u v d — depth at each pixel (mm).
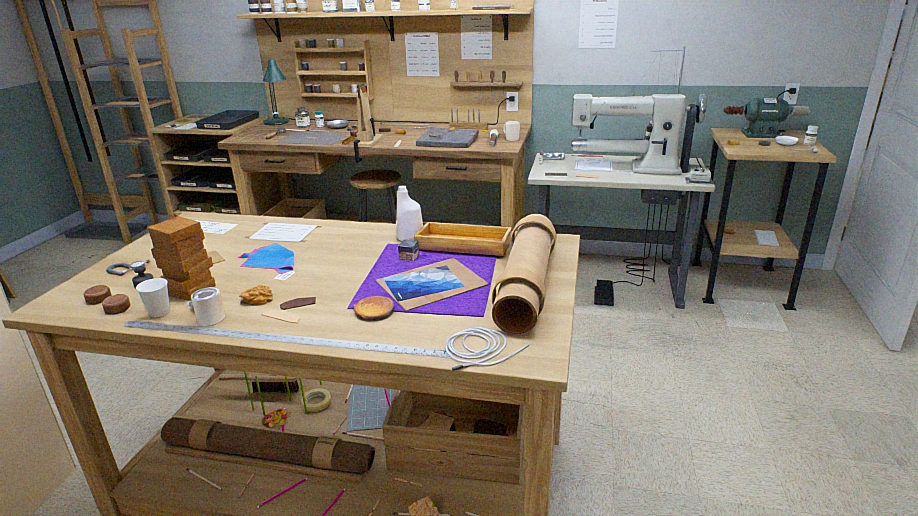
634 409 2593
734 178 3600
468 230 2084
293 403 2391
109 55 4106
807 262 3705
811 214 3063
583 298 3475
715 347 2993
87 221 4742
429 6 3448
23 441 2131
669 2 3275
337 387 2475
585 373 2833
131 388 2832
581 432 2474
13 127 4186
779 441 2394
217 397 2439
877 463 2275
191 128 3791
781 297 3418
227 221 2319
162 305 1663
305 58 3845
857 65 3208
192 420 2178
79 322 1660
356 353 1485
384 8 3602
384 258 1966
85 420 1885
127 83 4232
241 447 2081
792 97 3337
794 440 2397
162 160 3925
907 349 2930
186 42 4000
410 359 1455
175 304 1737
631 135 3624
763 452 2343
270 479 2032
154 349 1672
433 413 2280
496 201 4002
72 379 1825
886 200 3101
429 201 4111
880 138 3214
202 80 4094
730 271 3724
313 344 1523
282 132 3658
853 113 3310
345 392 2444
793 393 2657
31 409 2160
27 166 4310
